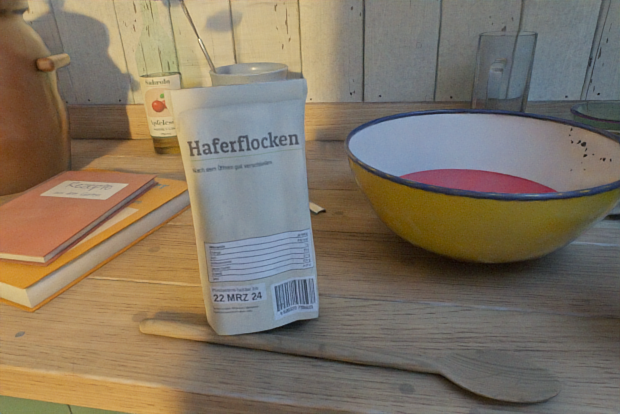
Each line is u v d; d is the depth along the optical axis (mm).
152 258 485
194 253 491
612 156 443
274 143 334
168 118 770
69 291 437
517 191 503
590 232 488
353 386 315
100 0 827
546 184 511
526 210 337
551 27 709
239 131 324
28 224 487
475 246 379
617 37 698
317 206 574
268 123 335
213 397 318
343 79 805
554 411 288
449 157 575
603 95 737
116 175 612
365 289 416
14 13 625
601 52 711
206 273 346
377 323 373
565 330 354
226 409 321
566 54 721
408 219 392
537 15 706
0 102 605
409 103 780
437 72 771
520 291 402
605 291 396
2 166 637
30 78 630
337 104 804
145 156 810
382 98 807
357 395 307
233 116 328
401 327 367
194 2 797
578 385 306
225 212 324
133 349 359
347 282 427
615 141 443
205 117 328
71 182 596
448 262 449
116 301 418
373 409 297
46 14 859
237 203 325
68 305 417
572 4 691
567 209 339
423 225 385
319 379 322
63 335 379
